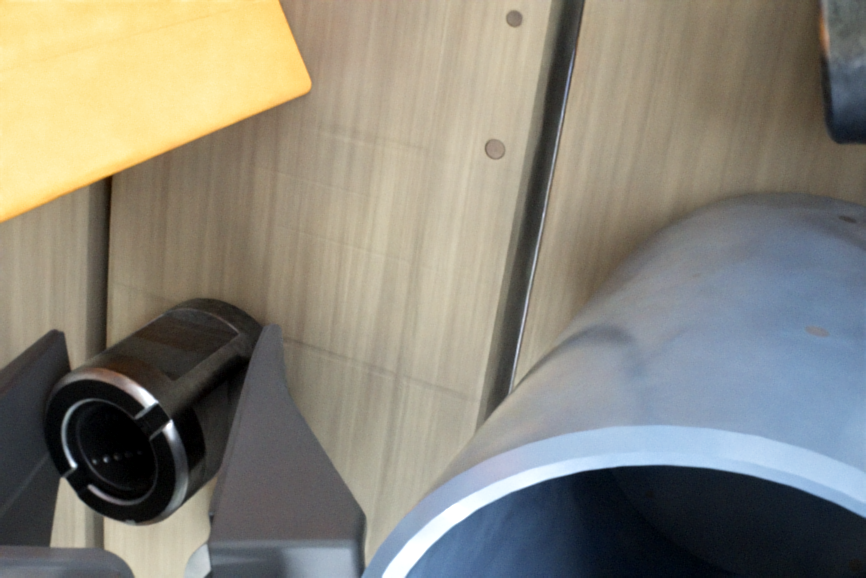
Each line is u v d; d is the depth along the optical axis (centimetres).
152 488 20.9
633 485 21.2
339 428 23.9
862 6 14.7
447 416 22.9
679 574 20.6
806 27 18.0
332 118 21.7
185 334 22.9
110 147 16.2
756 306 13.5
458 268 21.7
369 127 21.4
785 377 11.6
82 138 15.7
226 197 23.1
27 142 14.8
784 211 17.4
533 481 11.4
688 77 19.0
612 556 19.9
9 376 20.8
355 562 15.5
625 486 21.2
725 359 12.1
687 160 19.5
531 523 18.0
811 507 20.0
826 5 14.9
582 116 19.9
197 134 18.1
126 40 17.0
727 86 18.8
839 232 16.5
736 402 11.1
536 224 22.5
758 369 11.8
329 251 22.6
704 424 10.6
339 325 23.1
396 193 21.7
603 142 19.9
